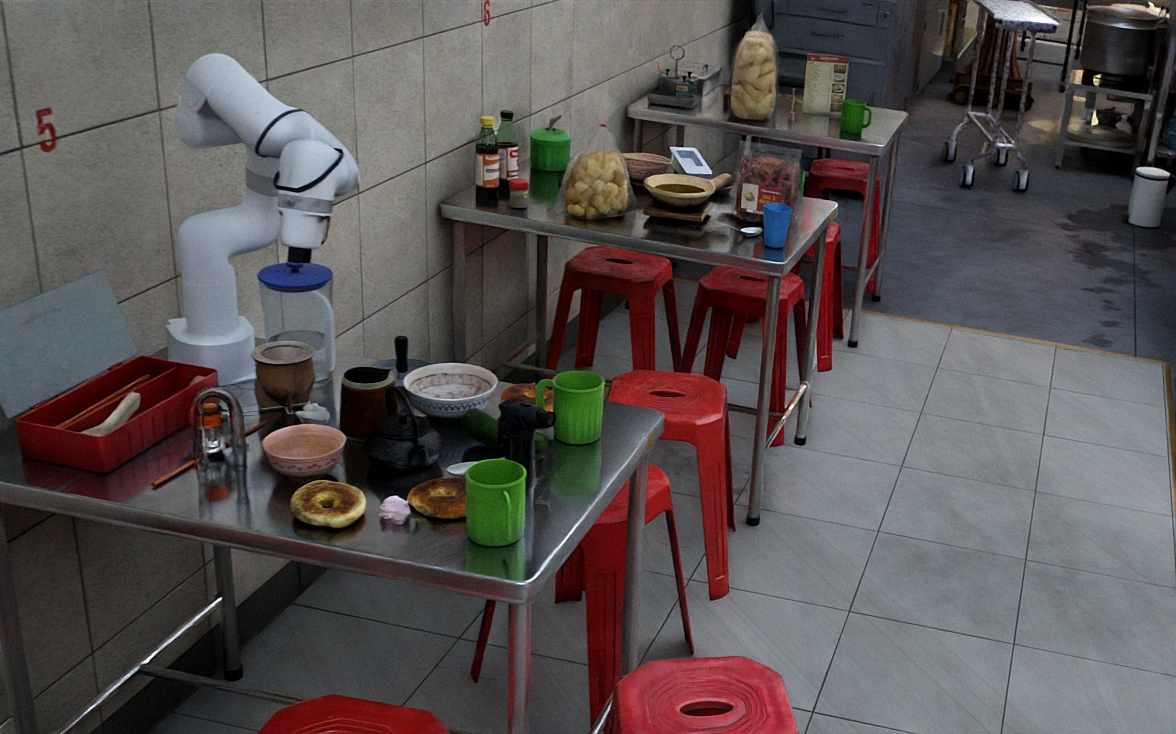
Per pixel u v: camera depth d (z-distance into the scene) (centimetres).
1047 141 820.6
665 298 411.0
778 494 364.4
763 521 349.9
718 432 304.8
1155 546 362.1
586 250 397.3
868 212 450.2
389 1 290.0
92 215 212.4
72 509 186.9
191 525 184.5
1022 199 685.0
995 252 594.5
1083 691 296.8
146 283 227.9
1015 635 314.6
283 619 287.2
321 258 281.0
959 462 395.6
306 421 212.0
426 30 308.2
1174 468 408.9
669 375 320.7
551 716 267.9
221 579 257.0
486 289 366.2
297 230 197.0
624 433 223.5
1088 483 392.8
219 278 217.8
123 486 189.8
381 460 199.5
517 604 180.2
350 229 290.4
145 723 249.0
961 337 491.6
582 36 403.0
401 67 299.9
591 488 204.9
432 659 280.4
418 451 199.1
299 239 197.4
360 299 299.9
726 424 326.1
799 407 389.2
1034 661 305.3
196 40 229.7
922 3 812.9
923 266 564.0
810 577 327.3
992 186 702.5
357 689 268.7
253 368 227.3
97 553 227.6
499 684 275.4
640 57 458.3
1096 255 608.3
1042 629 318.0
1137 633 321.2
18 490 187.3
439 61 317.0
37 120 197.6
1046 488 386.7
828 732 273.4
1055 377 466.4
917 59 826.7
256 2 244.3
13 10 189.9
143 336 229.5
